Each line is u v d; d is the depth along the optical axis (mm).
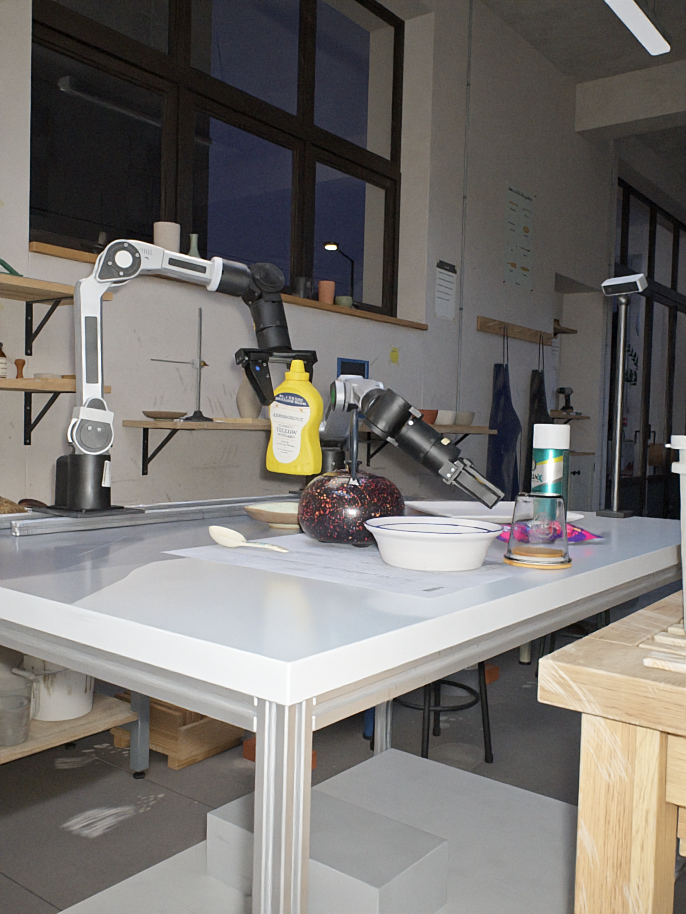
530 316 5310
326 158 3920
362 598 860
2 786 2400
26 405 2547
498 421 4868
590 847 763
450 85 4417
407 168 4372
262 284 1458
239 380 3274
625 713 712
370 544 1210
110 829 2166
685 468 820
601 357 6313
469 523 1156
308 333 3592
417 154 4334
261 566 1033
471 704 2605
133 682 751
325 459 1849
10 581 898
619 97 5528
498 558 1151
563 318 6473
